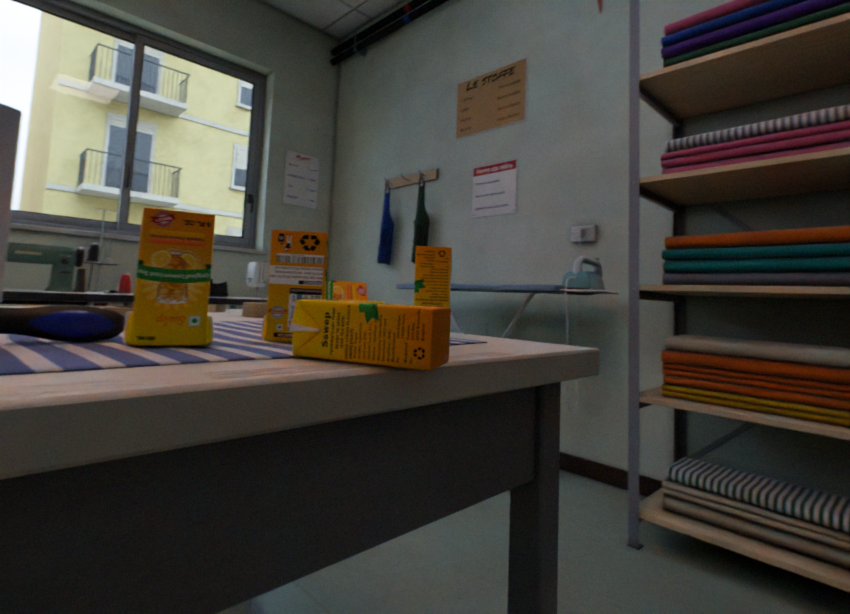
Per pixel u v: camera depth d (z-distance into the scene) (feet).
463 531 5.356
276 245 1.430
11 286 8.320
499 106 9.087
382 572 4.487
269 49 11.895
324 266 1.446
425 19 10.893
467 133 9.618
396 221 10.987
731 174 4.970
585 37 7.926
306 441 1.032
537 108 8.483
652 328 6.753
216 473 0.897
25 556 0.701
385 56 11.861
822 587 4.573
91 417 0.658
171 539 0.839
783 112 5.879
